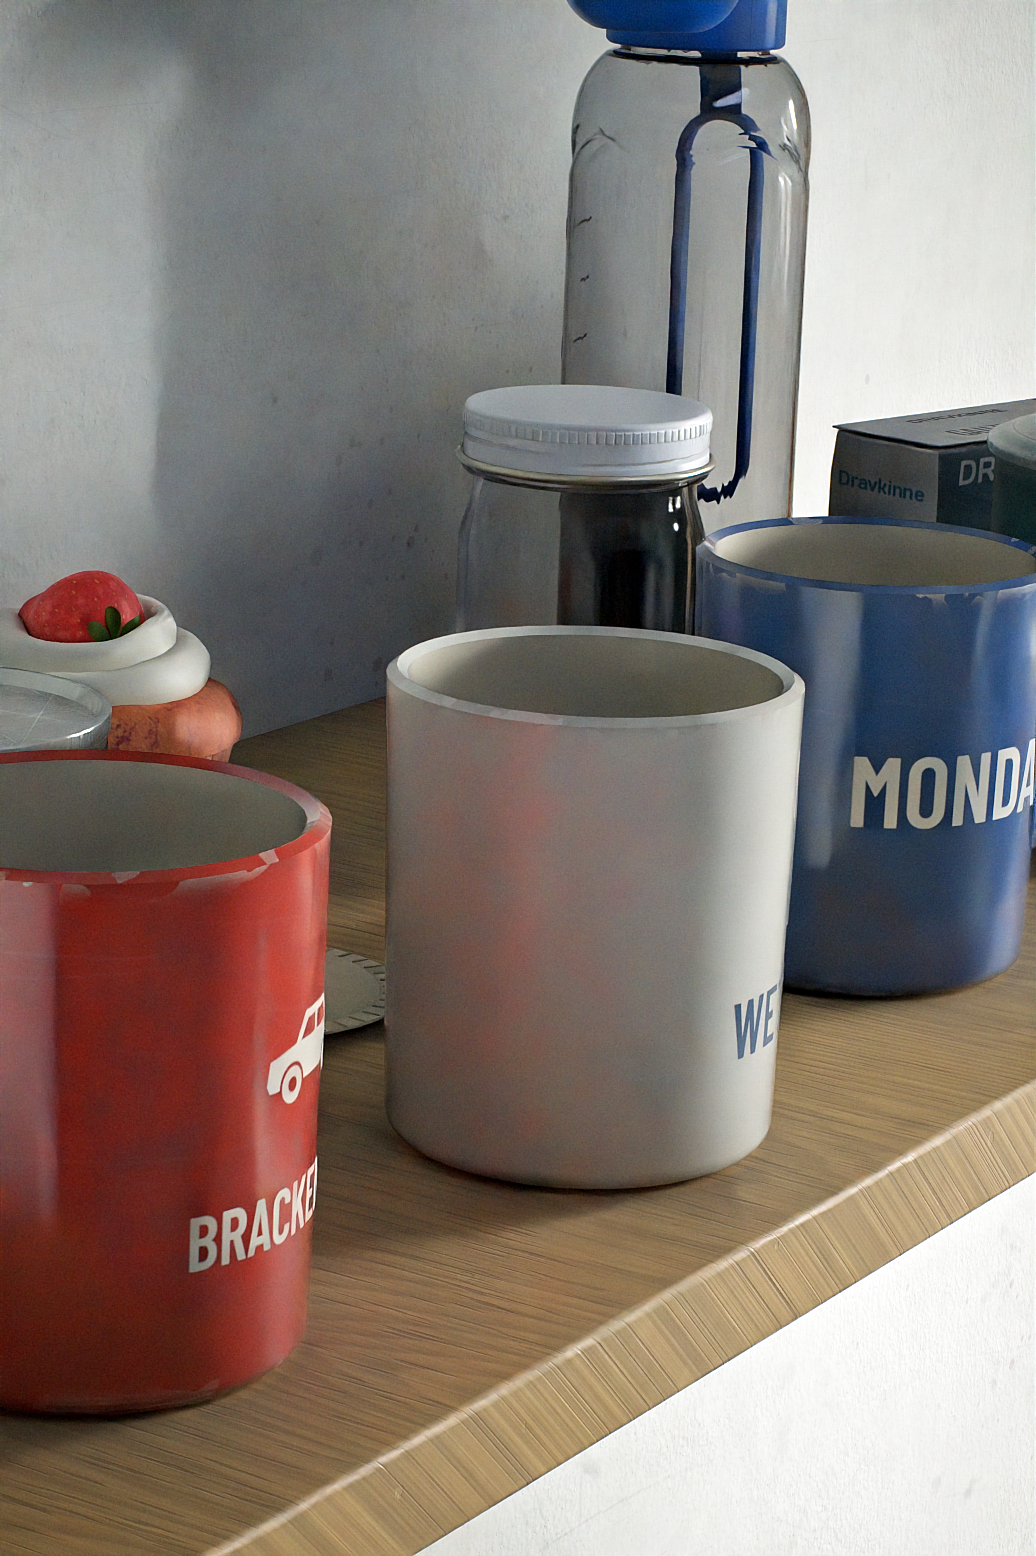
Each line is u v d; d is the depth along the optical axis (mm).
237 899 633
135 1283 642
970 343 1417
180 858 696
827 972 876
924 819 866
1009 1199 1571
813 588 855
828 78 1300
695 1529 1395
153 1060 632
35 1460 635
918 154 1361
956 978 881
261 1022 643
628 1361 704
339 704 1127
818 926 874
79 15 982
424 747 747
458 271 1140
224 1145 643
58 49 978
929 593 852
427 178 1119
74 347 1002
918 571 925
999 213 1419
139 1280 642
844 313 1336
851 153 1321
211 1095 639
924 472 1076
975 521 1088
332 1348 682
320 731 1094
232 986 636
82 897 622
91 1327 642
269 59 1049
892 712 859
